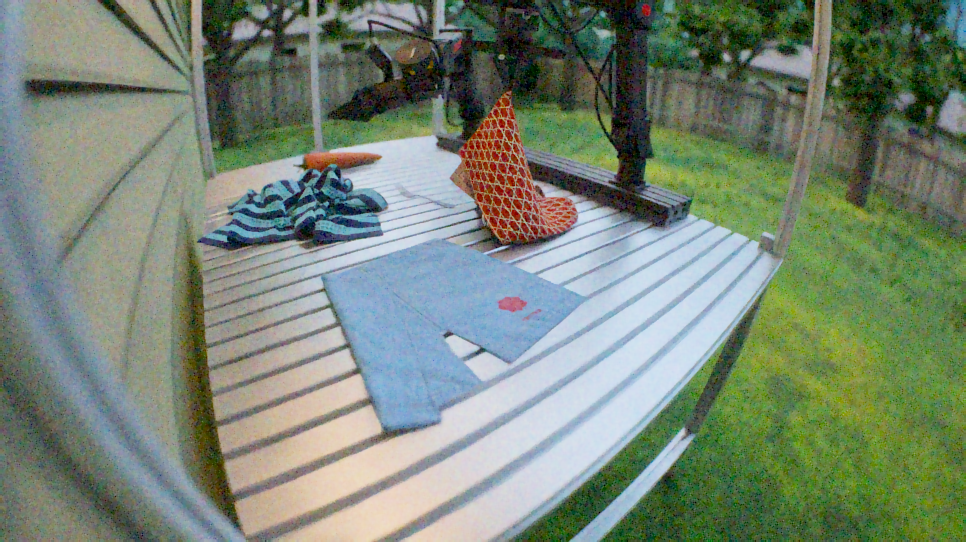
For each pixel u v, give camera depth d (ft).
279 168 3.461
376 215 2.286
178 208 2.650
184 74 5.499
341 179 2.383
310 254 1.845
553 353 1.270
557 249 1.978
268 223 2.084
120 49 1.031
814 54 1.463
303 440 0.894
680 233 2.251
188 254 2.697
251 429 0.894
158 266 1.510
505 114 1.944
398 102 2.122
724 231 2.331
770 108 21.041
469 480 0.839
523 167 1.986
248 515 0.664
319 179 2.322
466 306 1.490
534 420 1.014
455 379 1.140
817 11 1.336
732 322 1.431
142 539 0.204
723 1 20.521
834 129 17.775
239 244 1.897
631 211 2.518
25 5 0.216
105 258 0.781
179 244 2.439
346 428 0.951
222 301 1.429
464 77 3.059
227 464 0.776
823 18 1.336
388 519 0.727
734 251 2.063
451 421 1.003
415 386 1.092
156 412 0.832
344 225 2.066
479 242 2.052
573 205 2.328
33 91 0.357
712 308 1.583
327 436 0.918
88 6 0.583
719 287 1.673
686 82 25.371
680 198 2.471
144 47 1.645
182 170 3.585
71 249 0.566
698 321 1.496
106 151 0.875
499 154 1.960
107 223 0.863
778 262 1.965
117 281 0.832
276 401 1.014
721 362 2.466
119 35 1.009
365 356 1.158
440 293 1.565
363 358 1.150
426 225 2.204
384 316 1.395
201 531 0.264
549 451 0.920
